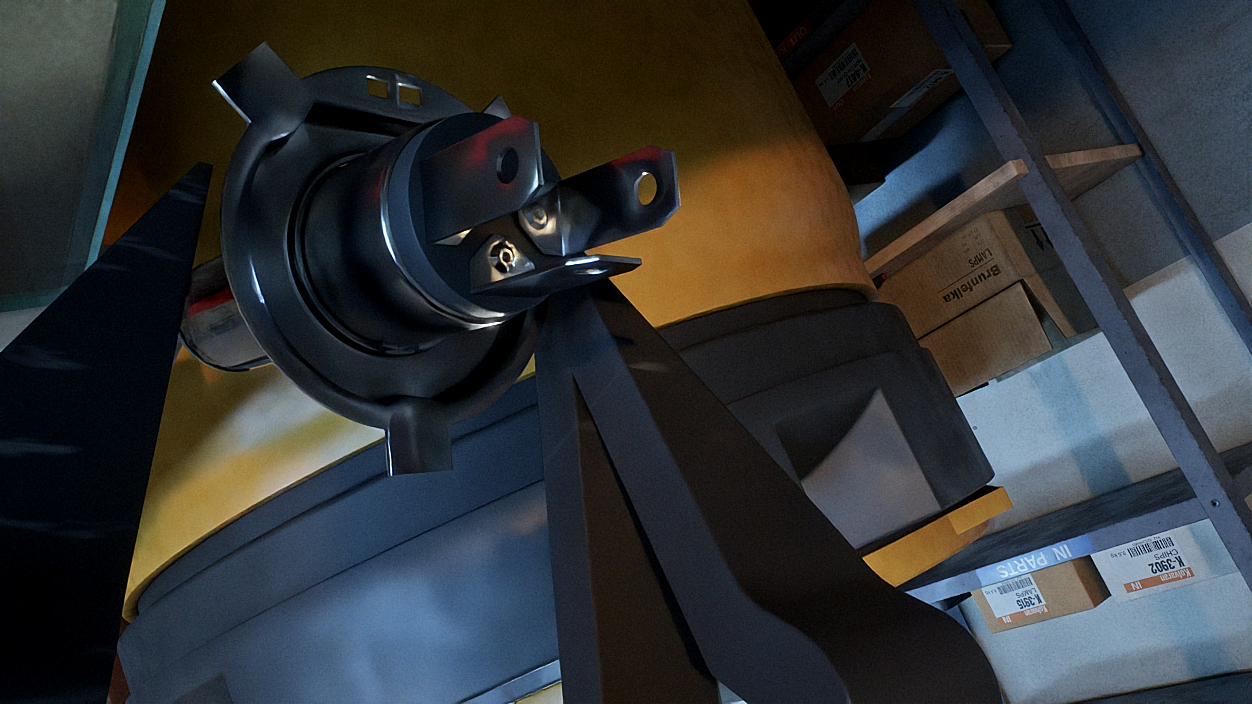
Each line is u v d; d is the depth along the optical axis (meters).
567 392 0.128
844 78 1.624
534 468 0.746
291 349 0.105
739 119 0.930
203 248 0.801
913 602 0.102
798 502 0.111
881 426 0.876
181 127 0.819
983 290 1.496
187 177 0.107
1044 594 1.552
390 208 0.099
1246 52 1.478
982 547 1.774
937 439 0.906
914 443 0.873
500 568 0.722
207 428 0.802
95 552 0.072
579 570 0.123
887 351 0.936
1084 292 1.324
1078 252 1.319
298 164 0.114
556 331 0.131
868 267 1.538
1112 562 1.447
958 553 1.851
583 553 0.123
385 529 0.745
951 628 0.097
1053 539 1.472
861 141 1.747
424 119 0.121
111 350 0.086
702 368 0.796
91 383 0.083
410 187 0.097
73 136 0.349
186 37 0.829
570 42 0.860
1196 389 1.621
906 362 0.939
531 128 0.086
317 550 0.756
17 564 0.069
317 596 0.744
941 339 1.569
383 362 0.118
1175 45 1.548
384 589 0.731
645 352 0.120
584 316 0.125
